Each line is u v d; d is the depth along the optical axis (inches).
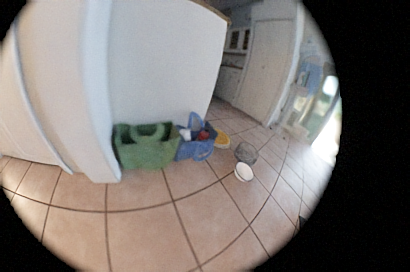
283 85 30.97
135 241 6.52
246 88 60.02
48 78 4.39
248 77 56.70
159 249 5.85
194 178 18.05
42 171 9.42
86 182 12.78
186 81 17.79
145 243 6.49
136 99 16.65
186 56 15.21
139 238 7.06
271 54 34.38
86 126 7.88
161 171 19.12
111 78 13.45
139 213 10.76
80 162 9.87
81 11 3.13
